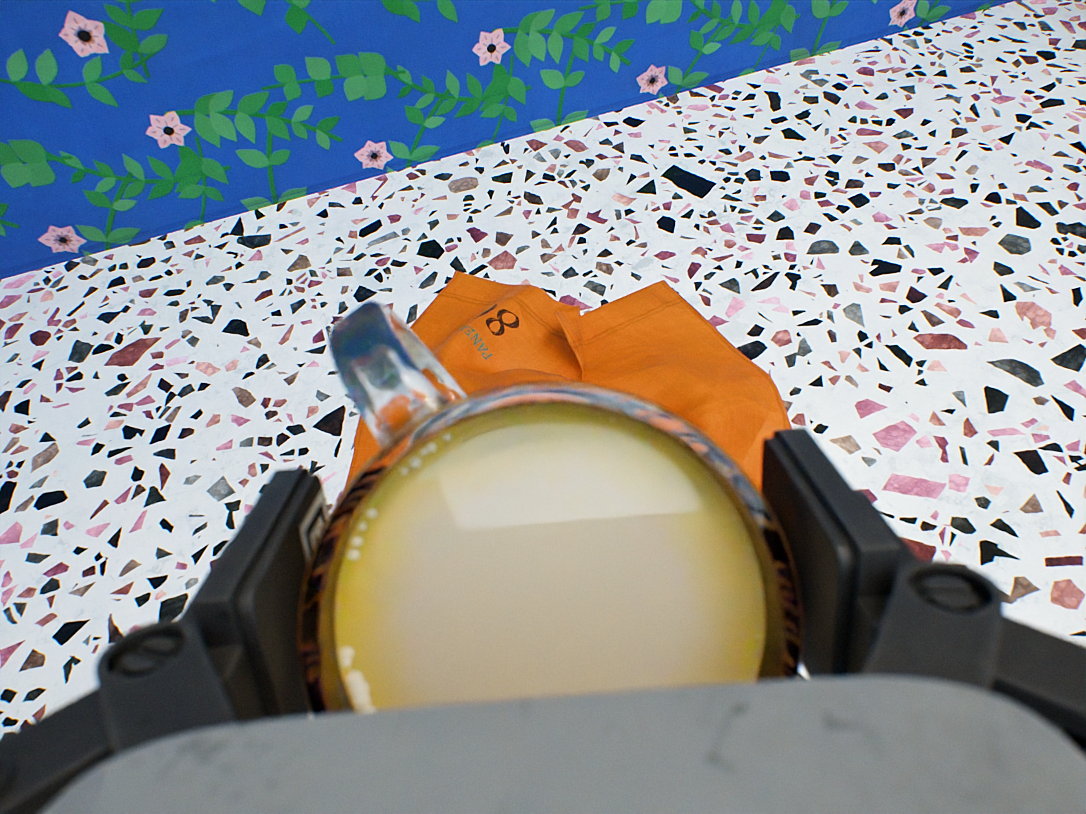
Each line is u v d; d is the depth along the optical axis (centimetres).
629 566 12.9
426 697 12.9
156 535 42.2
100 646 38.5
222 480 44.2
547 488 12.9
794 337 47.2
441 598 12.9
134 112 51.6
